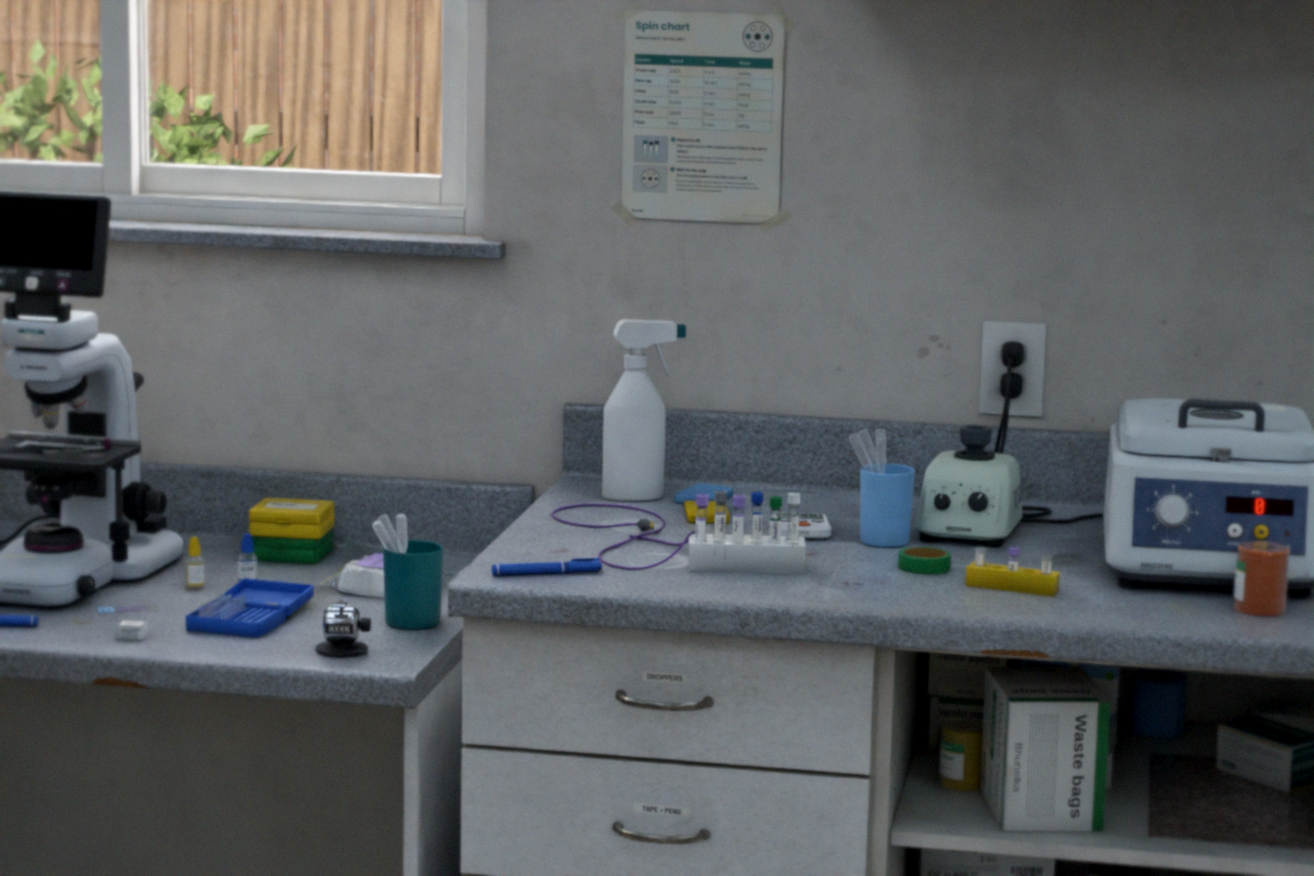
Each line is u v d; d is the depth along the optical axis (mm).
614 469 3665
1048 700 3256
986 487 3458
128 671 3325
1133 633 3086
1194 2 3572
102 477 3681
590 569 3282
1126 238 3645
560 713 3264
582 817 3284
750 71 3689
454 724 3488
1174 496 3231
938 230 3687
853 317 3730
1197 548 3226
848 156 3689
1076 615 3142
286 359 3885
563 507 3616
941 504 3454
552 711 3265
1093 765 3269
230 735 3977
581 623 3196
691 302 3766
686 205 3738
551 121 3752
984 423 3726
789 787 3231
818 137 3692
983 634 3113
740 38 3683
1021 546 3470
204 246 3874
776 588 3233
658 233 3755
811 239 3720
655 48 3706
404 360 3854
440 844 3452
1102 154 3630
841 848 3234
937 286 3701
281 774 3974
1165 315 3655
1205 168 3609
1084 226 3652
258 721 3965
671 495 3715
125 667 3325
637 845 3278
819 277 3728
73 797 4040
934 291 3703
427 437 3870
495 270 3806
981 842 3255
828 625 3144
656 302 3774
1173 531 3231
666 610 3175
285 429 3905
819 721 3209
